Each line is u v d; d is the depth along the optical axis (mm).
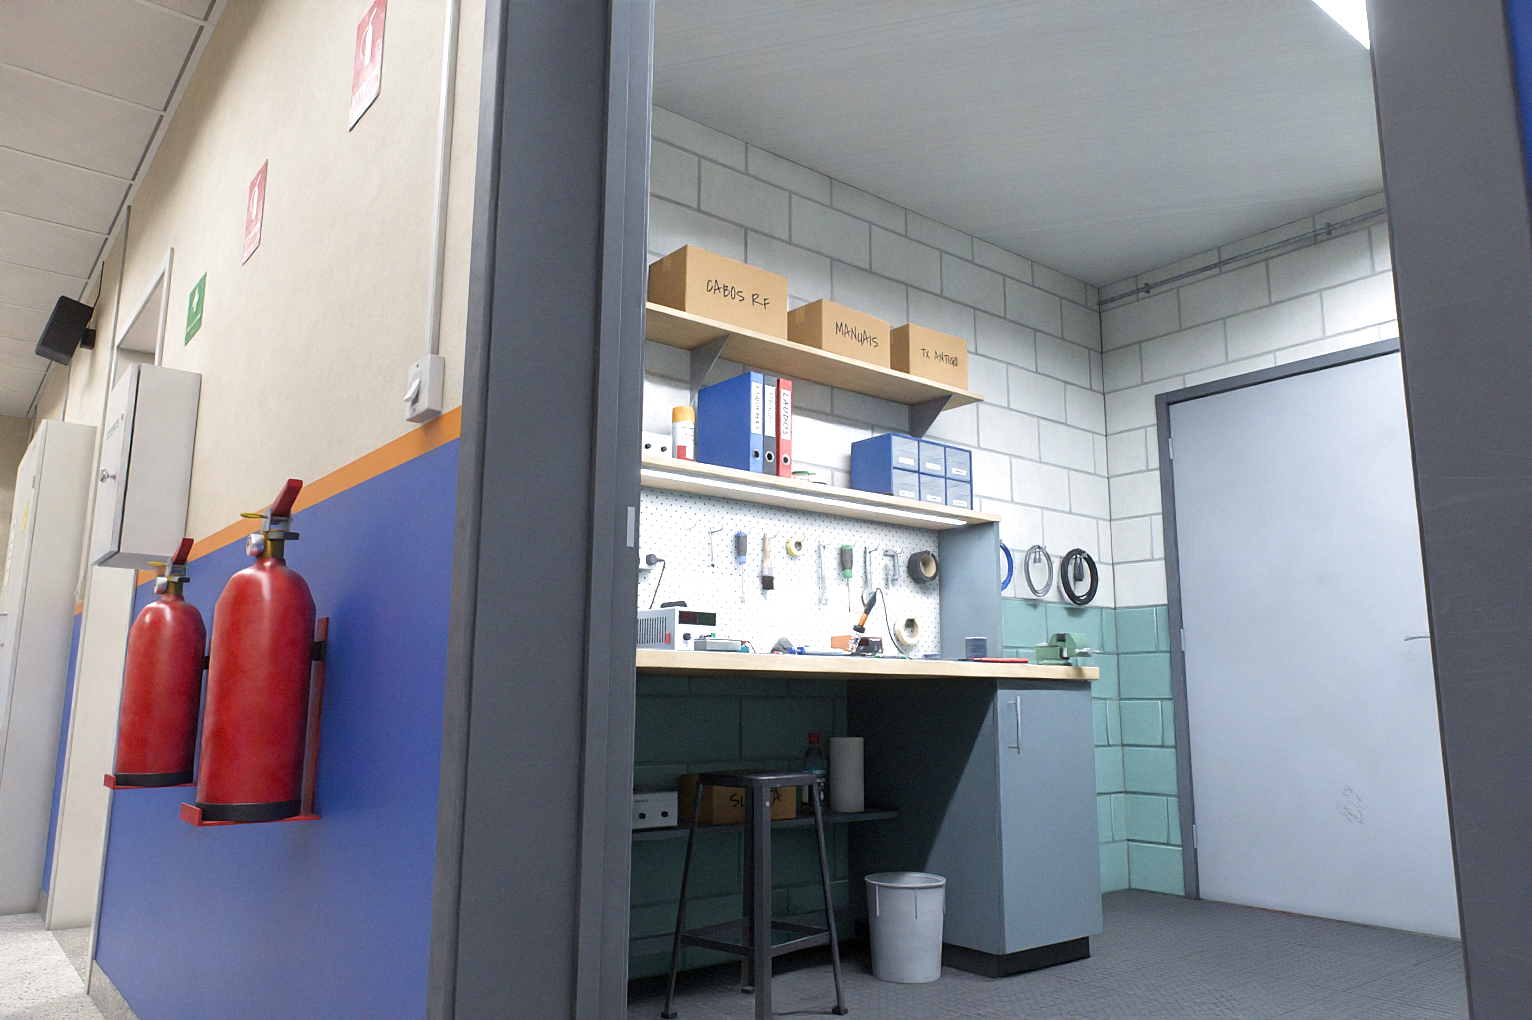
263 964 1670
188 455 2601
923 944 3034
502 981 1151
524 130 1311
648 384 3342
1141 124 3614
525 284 1283
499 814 1174
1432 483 437
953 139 3717
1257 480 4329
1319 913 3953
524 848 1187
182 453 2594
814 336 3524
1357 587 3981
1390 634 3873
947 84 3386
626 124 1396
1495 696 412
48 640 4083
